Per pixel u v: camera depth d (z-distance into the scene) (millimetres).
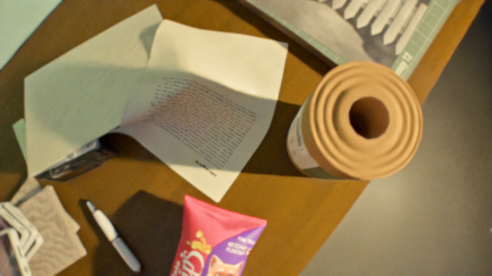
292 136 338
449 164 1155
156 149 428
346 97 235
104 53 431
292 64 449
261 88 442
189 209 362
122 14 467
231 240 341
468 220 1114
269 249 404
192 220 351
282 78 445
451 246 1097
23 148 428
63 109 391
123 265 400
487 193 1132
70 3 472
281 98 440
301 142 280
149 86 369
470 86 1213
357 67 240
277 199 416
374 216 1123
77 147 356
